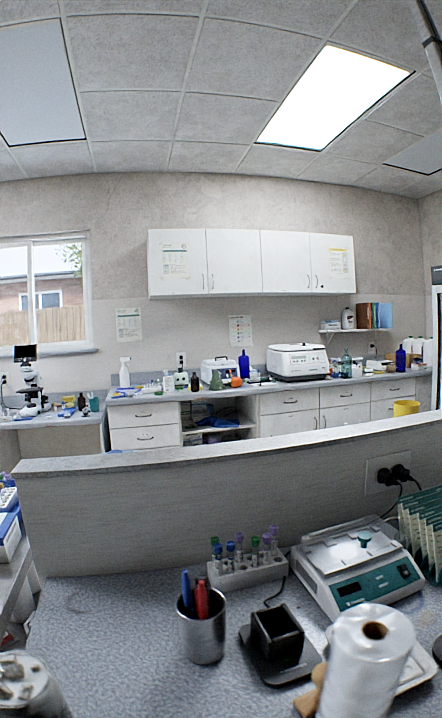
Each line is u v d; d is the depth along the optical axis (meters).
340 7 1.034
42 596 0.524
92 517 0.592
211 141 2.388
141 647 0.429
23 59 1.249
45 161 2.390
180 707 0.326
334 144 2.395
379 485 0.710
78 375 2.903
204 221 2.997
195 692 0.350
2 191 2.597
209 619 0.384
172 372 3.047
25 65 1.298
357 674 0.206
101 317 2.898
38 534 0.573
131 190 2.838
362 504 0.711
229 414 3.021
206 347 3.110
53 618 0.473
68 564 0.590
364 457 0.698
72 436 2.908
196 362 3.105
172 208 2.928
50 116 1.820
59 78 1.472
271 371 2.983
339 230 3.275
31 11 0.938
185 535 0.632
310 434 0.712
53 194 2.700
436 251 3.308
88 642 0.430
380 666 0.198
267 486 0.656
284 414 2.664
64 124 1.945
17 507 0.924
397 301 3.492
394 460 0.712
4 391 2.776
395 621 0.236
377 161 2.628
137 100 1.788
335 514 0.698
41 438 2.852
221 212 3.020
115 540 0.604
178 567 0.628
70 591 0.546
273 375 2.965
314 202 3.193
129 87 1.648
